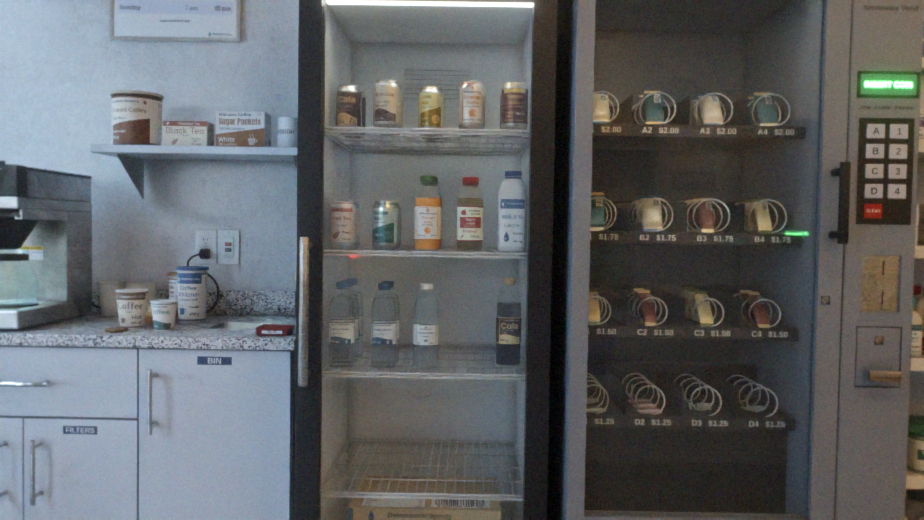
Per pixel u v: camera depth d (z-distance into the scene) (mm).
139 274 2496
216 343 1969
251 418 1988
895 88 1722
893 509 1759
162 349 1983
